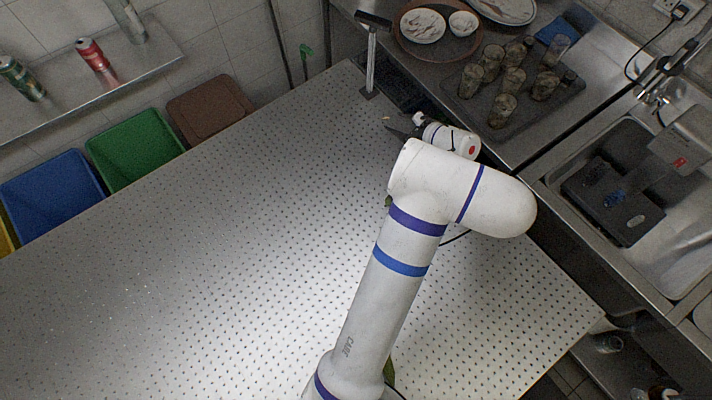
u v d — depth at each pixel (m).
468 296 1.303
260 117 1.591
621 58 1.591
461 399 1.181
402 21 1.670
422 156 0.751
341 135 1.556
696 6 1.303
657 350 1.400
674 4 1.348
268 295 1.305
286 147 1.534
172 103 1.898
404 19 1.677
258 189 1.461
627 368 1.790
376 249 0.829
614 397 1.743
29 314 1.282
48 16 1.392
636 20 1.500
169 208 1.430
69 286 1.318
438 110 2.360
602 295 1.474
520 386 1.195
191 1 1.655
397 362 1.222
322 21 2.034
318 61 2.399
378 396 0.904
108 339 1.250
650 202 1.606
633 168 1.538
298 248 1.369
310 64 2.375
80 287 1.316
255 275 1.332
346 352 0.876
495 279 1.326
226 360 1.225
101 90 1.438
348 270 1.338
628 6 1.496
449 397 1.183
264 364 1.220
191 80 1.944
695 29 1.369
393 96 2.265
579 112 1.520
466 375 1.207
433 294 1.306
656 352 1.409
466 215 0.743
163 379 1.204
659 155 1.353
